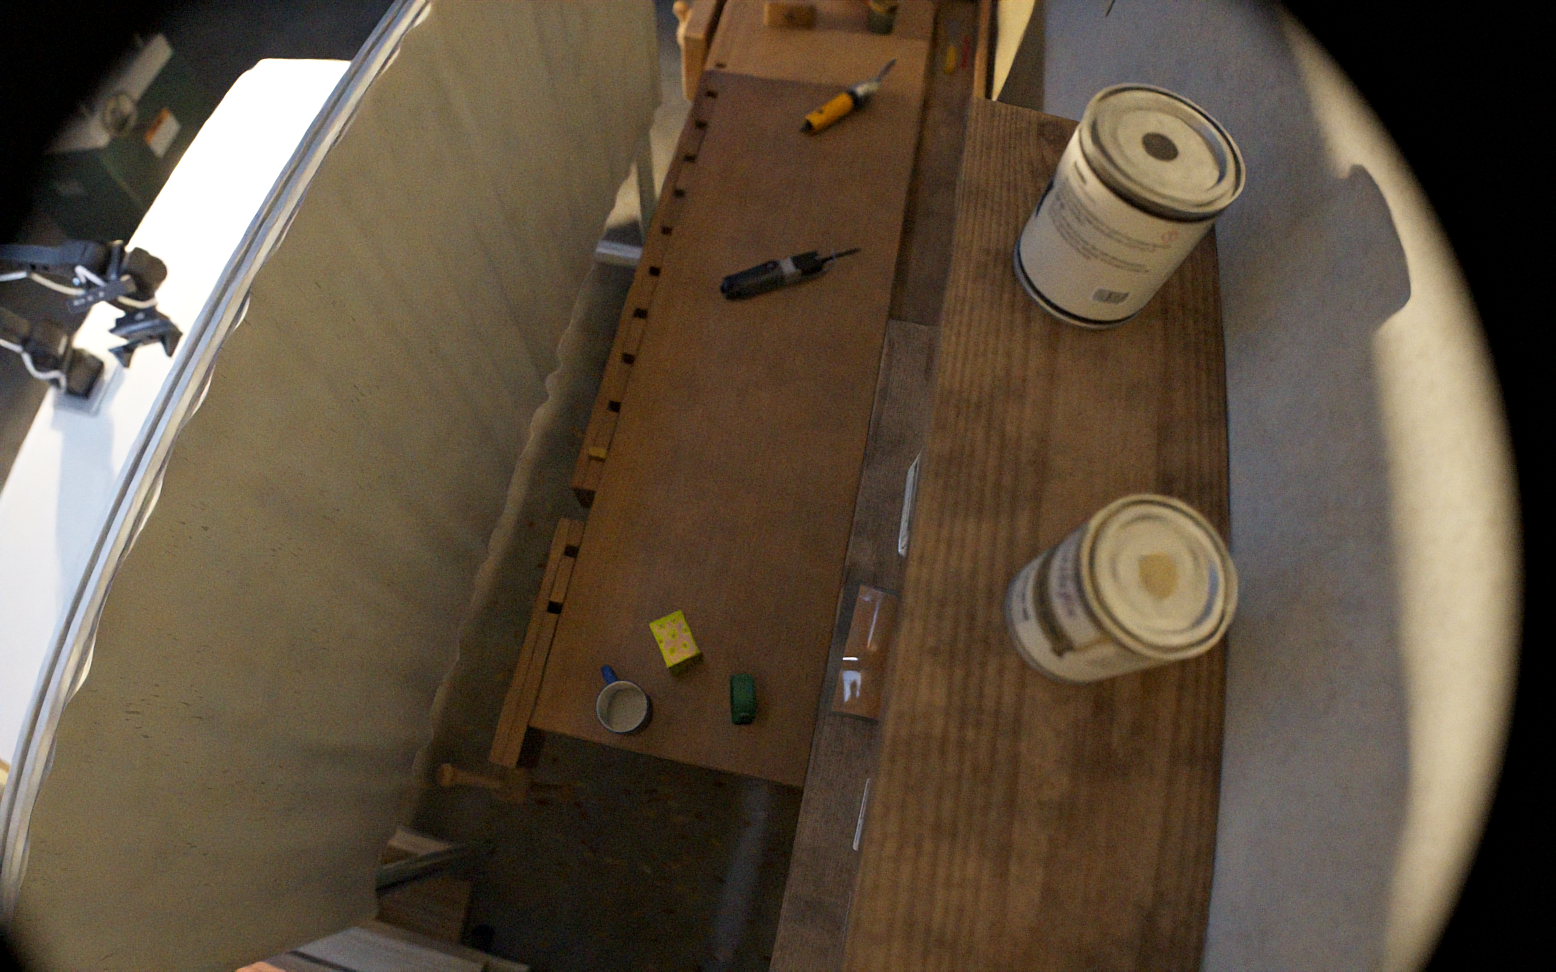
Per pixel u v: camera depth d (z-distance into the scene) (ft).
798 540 4.064
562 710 3.801
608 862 6.254
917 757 1.351
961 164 1.766
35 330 3.973
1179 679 1.390
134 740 1.937
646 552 4.043
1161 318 1.625
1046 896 1.280
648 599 3.968
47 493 4.441
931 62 5.394
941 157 5.097
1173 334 1.613
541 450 7.337
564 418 7.437
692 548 4.050
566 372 7.587
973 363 1.584
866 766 2.361
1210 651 1.405
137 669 1.865
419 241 2.787
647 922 6.118
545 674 3.854
